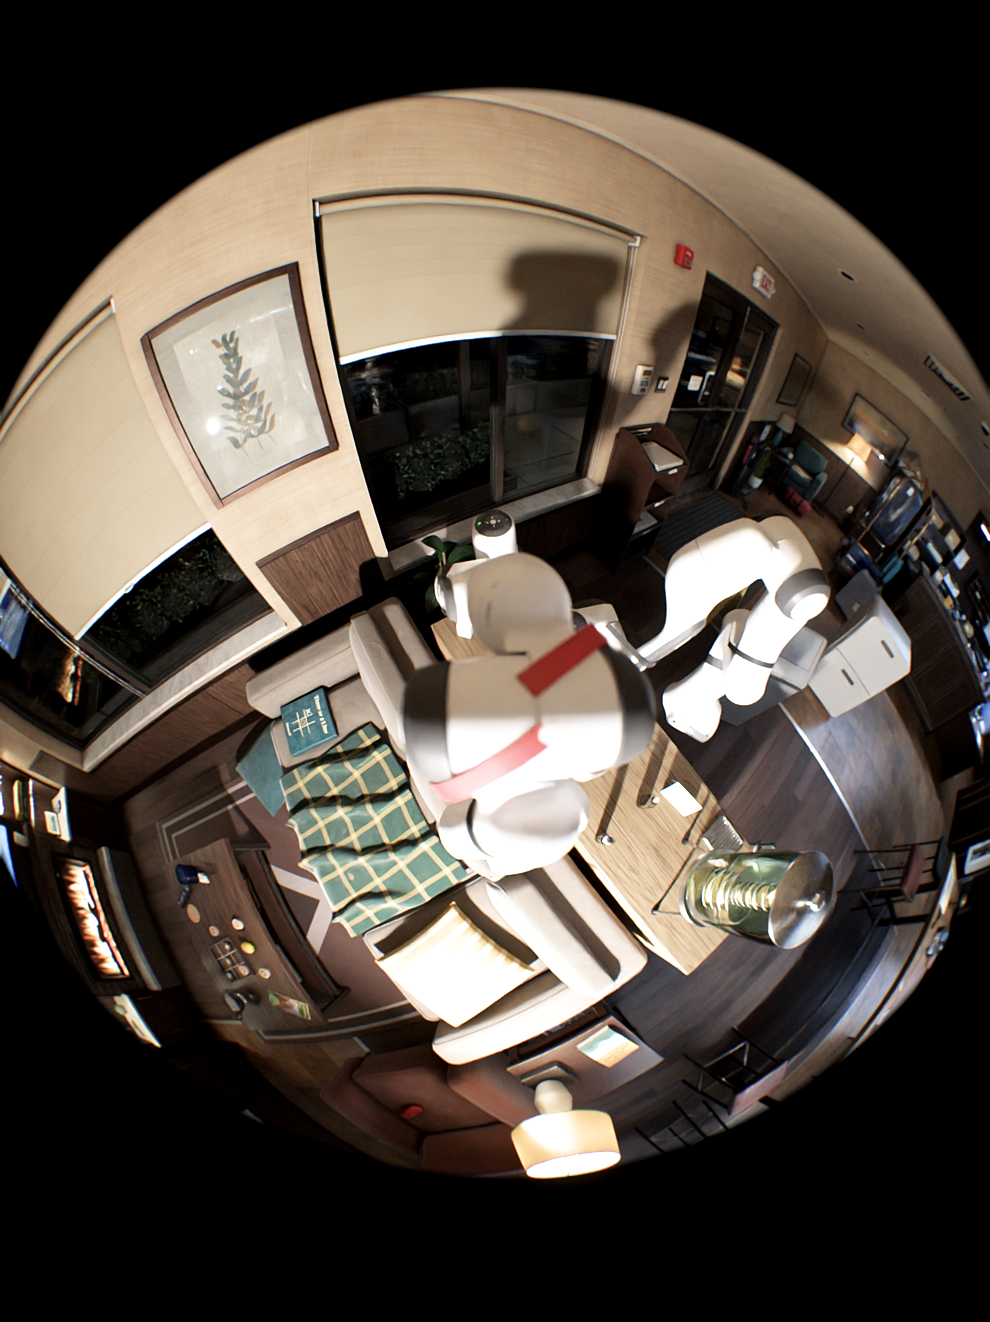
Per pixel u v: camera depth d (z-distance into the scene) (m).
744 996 0.726
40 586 0.328
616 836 0.745
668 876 0.672
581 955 0.583
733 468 3.039
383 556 1.451
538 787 0.245
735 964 0.901
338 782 1.157
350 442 0.951
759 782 1.530
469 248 0.587
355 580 1.445
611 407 1.502
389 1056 0.562
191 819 1.261
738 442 2.608
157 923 0.727
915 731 1.504
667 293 0.917
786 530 0.386
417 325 0.782
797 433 3.175
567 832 0.238
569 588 2.277
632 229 0.563
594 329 1.083
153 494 0.621
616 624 0.606
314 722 1.253
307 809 1.051
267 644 1.368
